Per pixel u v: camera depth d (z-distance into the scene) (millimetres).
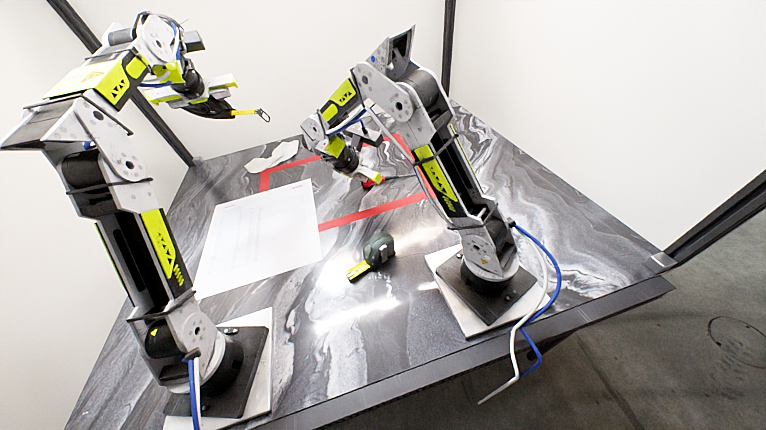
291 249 650
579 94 574
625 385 974
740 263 1225
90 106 289
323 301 537
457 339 448
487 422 958
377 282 550
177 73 462
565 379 1014
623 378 990
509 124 823
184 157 1012
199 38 533
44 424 416
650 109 457
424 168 373
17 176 480
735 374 950
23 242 460
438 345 446
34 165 512
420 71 331
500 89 815
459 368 420
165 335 353
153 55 405
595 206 607
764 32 321
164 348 351
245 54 859
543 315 455
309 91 996
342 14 858
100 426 433
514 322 454
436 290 518
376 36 931
